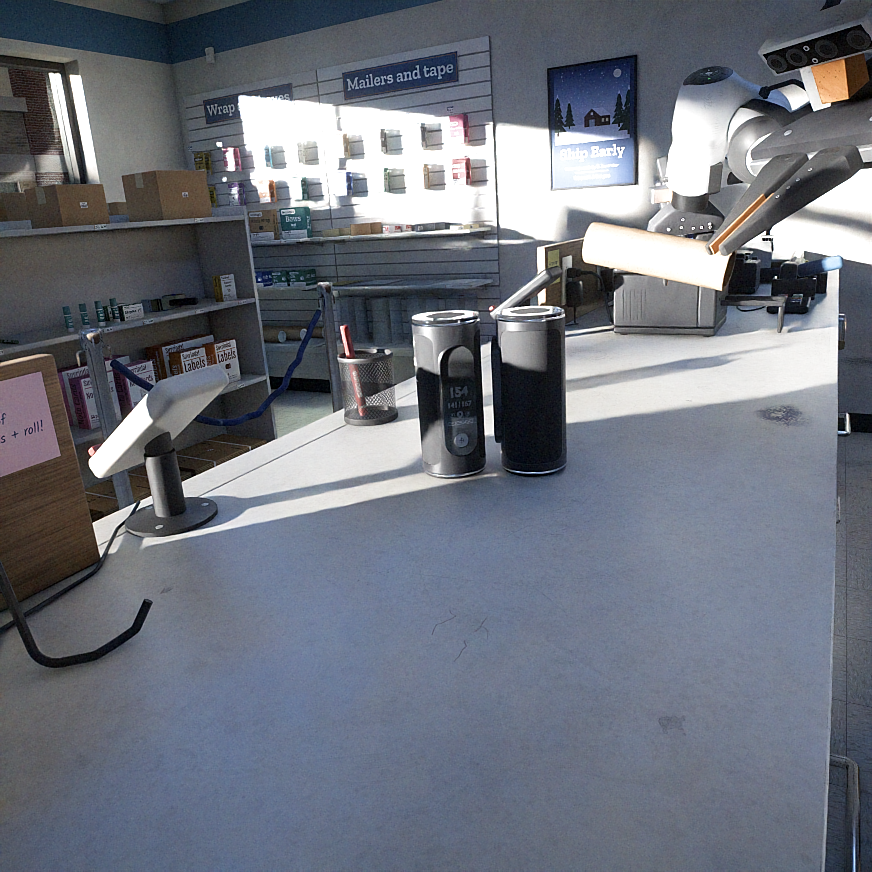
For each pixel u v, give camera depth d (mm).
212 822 367
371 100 4363
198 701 464
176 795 386
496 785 379
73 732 441
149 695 473
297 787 387
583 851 336
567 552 629
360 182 4560
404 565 626
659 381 1184
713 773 376
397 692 460
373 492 796
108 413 2136
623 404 1067
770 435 888
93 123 4537
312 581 610
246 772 400
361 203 4603
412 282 4419
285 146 4747
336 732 427
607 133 3771
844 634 2001
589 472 810
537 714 431
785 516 666
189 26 4846
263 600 584
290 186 4838
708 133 1081
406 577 605
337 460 909
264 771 400
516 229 4182
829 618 503
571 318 1830
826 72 479
